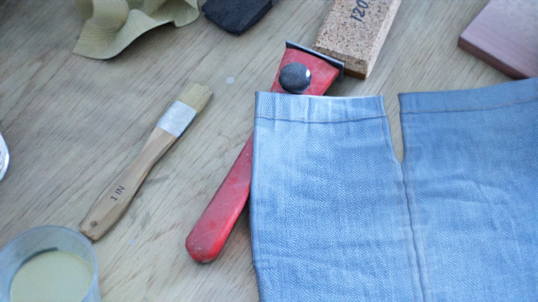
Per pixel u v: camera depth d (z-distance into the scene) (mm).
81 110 1176
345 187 1119
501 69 1180
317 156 1134
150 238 1100
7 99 1185
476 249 1081
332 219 1101
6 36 1226
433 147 1139
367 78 1186
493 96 1162
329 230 1096
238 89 1184
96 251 1094
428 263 1075
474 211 1102
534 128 1139
